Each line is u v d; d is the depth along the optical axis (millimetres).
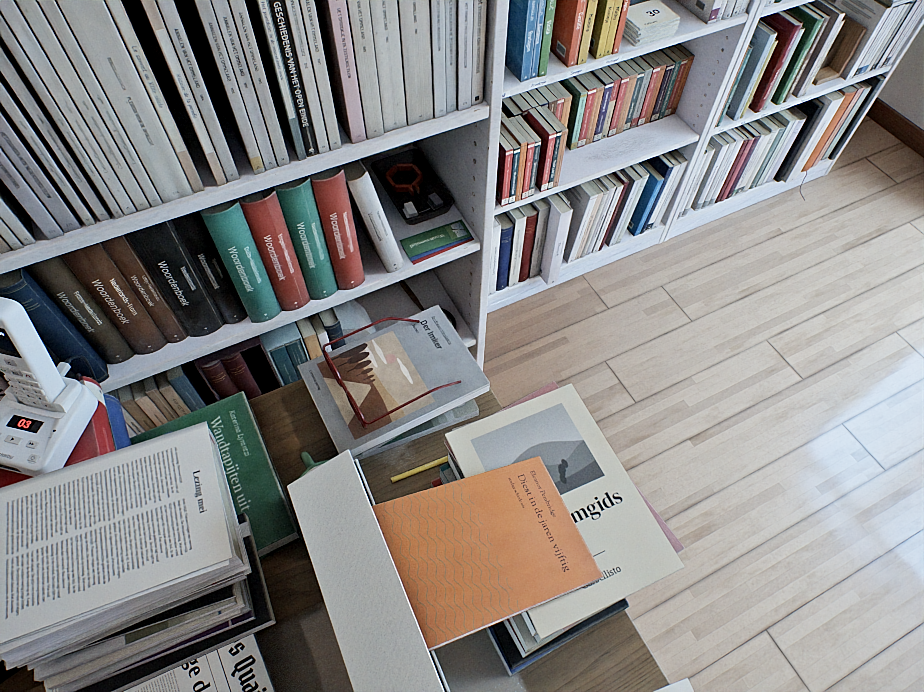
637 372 1807
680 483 1625
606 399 1758
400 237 1018
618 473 621
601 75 1567
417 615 498
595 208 1762
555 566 550
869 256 2057
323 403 835
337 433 811
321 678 722
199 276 831
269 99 661
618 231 1912
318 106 695
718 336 1878
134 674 645
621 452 1671
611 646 743
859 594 1478
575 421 652
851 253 2063
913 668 1393
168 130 637
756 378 1799
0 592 551
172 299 835
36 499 599
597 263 1993
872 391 1779
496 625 699
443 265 1264
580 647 742
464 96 777
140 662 644
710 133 1726
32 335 659
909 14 1750
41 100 561
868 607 1463
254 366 1184
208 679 660
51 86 556
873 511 1588
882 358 1840
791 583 1490
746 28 1465
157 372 894
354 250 900
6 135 572
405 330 900
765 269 2023
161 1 547
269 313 916
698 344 1862
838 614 1454
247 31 598
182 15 805
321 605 765
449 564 530
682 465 1652
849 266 2032
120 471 615
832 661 1400
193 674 663
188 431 639
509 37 1260
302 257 867
